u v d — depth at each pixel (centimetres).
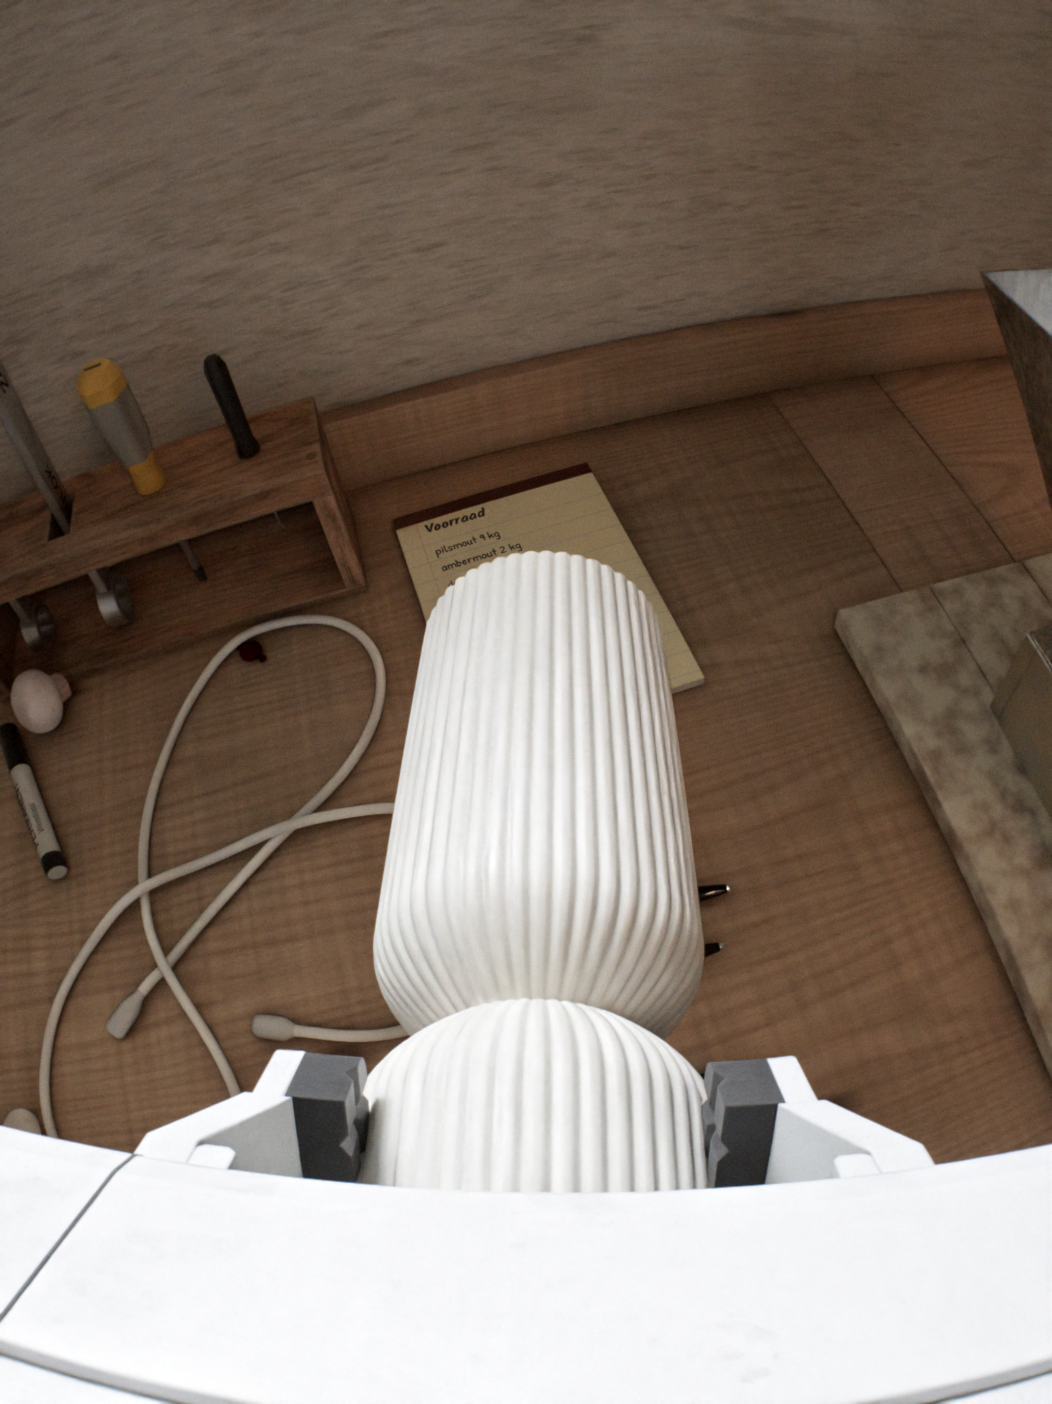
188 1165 9.5
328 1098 12.8
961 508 63.2
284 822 53.0
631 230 58.4
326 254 54.3
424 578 62.9
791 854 50.2
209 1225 8.3
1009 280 30.3
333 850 53.1
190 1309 7.0
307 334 59.1
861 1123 11.8
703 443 68.9
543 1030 14.6
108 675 62.2
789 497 65.0
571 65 46.8
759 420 69.9
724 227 59.6
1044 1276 7.0
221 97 42.9
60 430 58.6
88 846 54.6
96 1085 45.8
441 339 62.5
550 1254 8.3
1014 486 64.1
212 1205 8.7
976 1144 39.9
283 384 61.9
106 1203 8.4
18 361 52.8
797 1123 12.3
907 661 54.3
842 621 56.6
